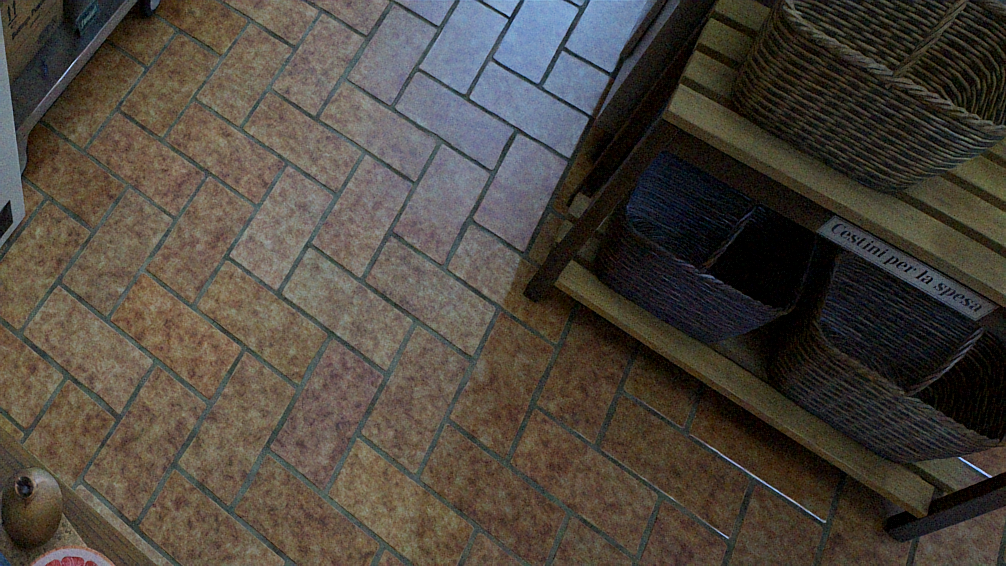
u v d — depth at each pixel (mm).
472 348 1692
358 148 1894
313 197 1840
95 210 1832
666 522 1548
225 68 1987
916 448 1434
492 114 1929
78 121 1929
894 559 1518
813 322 1429
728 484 1575
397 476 1588
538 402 1645
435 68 1982
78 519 610
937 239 1192
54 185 1859
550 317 1718
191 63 1994
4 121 1514
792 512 1554
